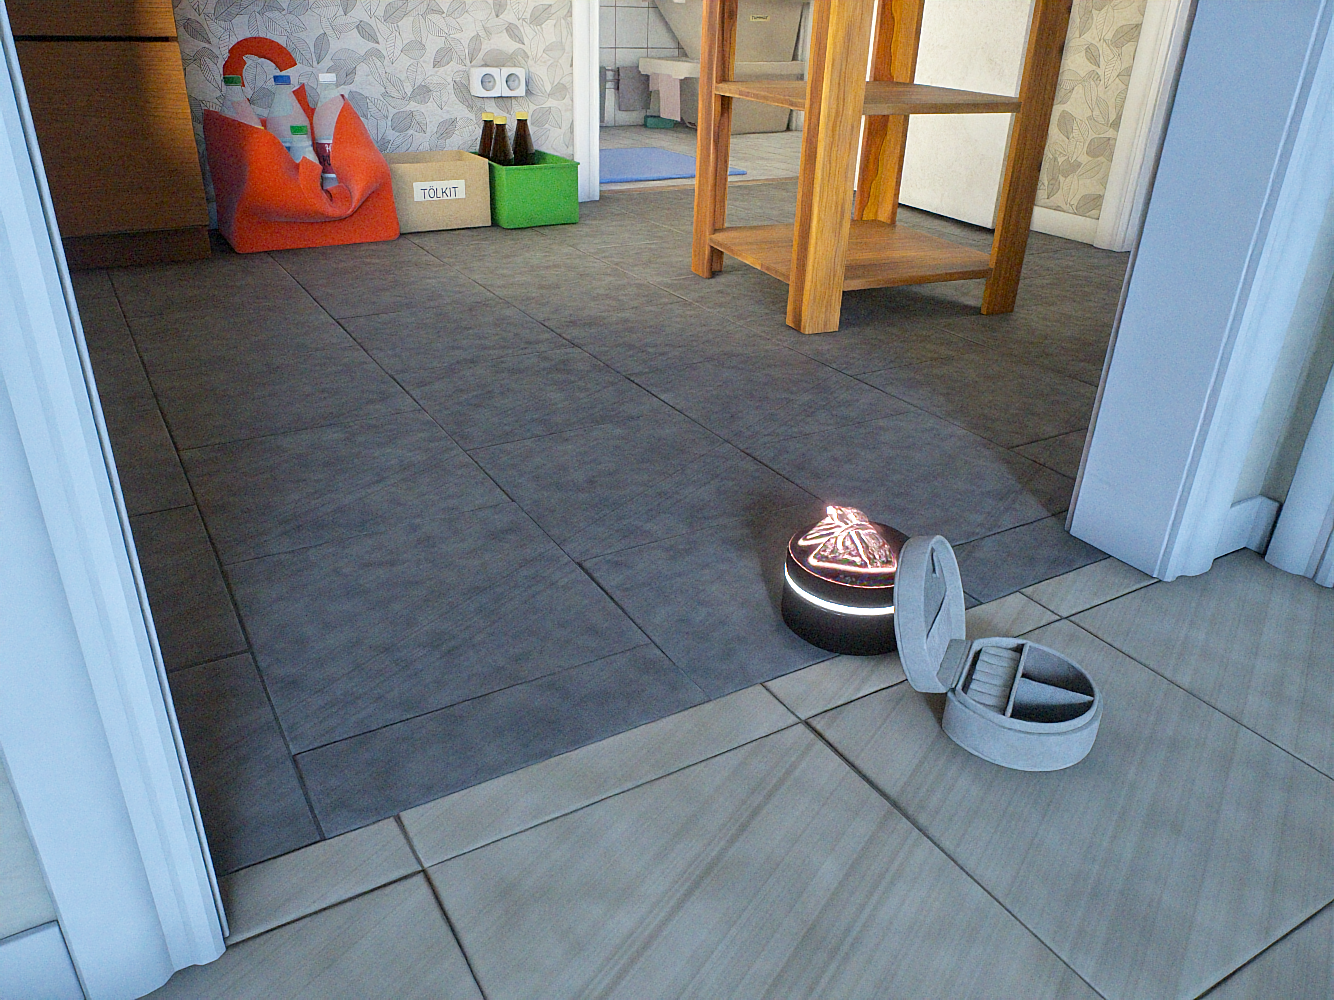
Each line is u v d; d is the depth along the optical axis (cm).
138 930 52.2
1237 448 91.5
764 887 61.9
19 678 43.7
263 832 64.8
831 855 64.4
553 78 250.3
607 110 420.6
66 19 168.1
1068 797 69.6
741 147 373.5
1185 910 61.1
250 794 67.9
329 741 72.8
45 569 42.7
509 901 60.3
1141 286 91.5
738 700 78.3
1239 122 81.0
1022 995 55.6
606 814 67.0
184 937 54.7
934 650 75.3
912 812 67.9
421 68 233.4
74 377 40.6
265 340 154.7
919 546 74.1
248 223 203.4
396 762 70.9
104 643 45.8
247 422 125.4
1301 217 81.8
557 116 254.9
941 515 107.7
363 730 74.0
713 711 77.0
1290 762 73.5
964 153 246.0
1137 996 55.6
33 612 42.9
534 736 73.8
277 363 145.2
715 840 65.3
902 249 185.9
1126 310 93.4
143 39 203.0
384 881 61.5
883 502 110.1
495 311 172.3
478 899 60.4
